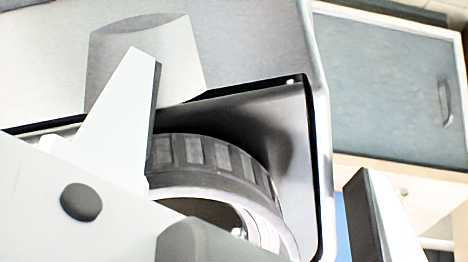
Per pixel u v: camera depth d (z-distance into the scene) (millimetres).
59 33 207
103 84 192
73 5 215
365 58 1785
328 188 198
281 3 204
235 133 186
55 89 191
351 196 198
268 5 204
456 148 1751
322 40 1771
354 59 1774
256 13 202
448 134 1761
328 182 196
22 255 103
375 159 1676
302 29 196
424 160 1711
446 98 1772
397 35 1843
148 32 206
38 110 187
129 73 172
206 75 188
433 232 2036
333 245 210
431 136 1745
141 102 166
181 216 126
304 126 187
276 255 112
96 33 206
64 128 181
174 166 172
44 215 110
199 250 102
